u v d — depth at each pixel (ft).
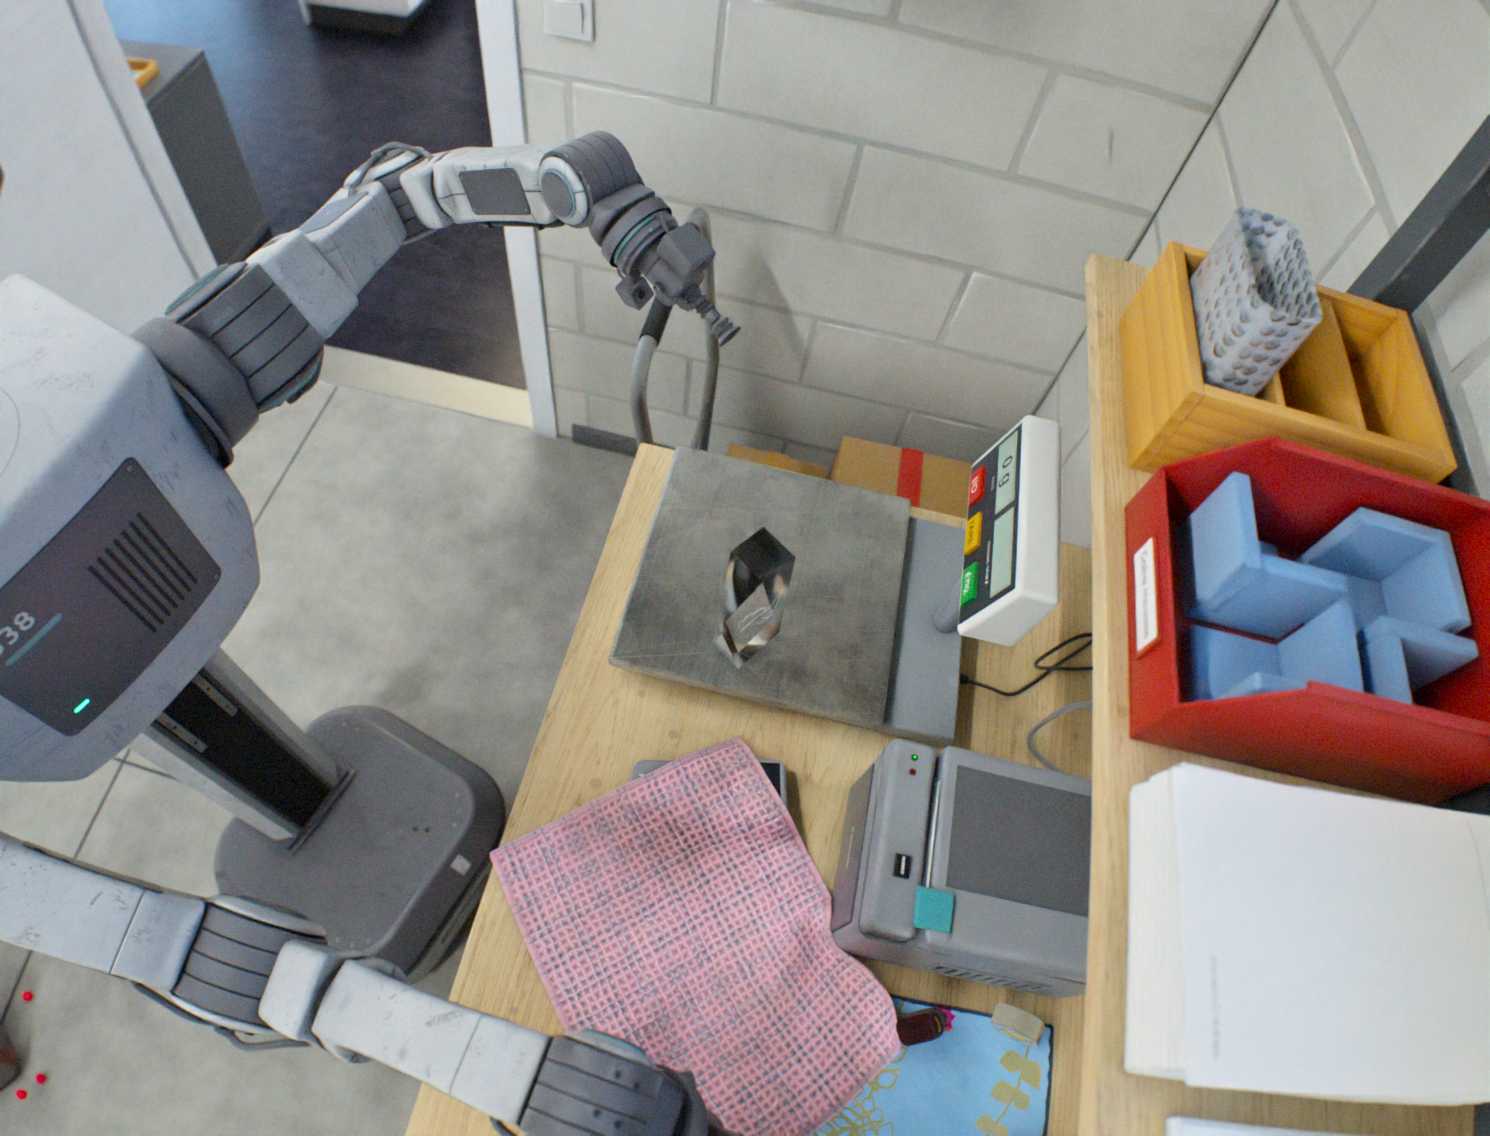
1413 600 1.692
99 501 1.724
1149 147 4.179
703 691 3.174
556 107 4.718
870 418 6.355
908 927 2.319
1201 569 1.718
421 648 6.238
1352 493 1.685
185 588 2.093
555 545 6.803
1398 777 1.523
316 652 6.131
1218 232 3.679
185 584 2.088
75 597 1.764
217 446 2.083
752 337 5.916
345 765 4.889
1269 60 3.433
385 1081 4.797
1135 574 1.750
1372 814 1.379
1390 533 1.667
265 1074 4.722
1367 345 2.063
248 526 2.316
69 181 5.052
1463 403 2.029
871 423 6.399
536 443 7.297
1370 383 2.039
